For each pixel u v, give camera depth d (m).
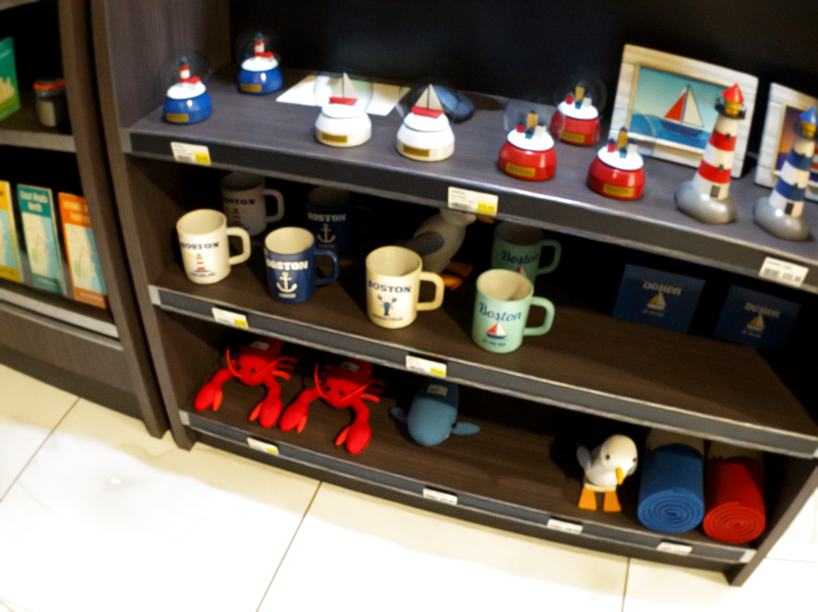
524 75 1.020
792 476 0.978
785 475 1.012
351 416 1.281
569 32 0.957
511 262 1.065
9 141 1.110
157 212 1.047
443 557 1.177
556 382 0.937
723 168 0.740
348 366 1.295
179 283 1.086
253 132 0.901
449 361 0.968
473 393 1.345
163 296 1.069
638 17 0.908
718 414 0.906
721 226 0.768
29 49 1.237
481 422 1.285
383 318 1.011
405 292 0.983
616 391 0.938
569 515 1.119
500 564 1.169
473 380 0.977
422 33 1.026
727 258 0.745
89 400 1.411
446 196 0.812
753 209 0.801
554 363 0.979
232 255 1.156
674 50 0.920
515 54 1.004
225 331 1.387
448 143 0.846
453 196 0.804
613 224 0.767
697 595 1.104
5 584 1.003
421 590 1.121
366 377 1.310
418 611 1.087
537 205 0.783
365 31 1.049
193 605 1.058
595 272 1.171
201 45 1.040
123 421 1.381
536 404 1.328
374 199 1.240
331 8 1.039
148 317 1.114
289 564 1.146
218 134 0.894
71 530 1.143
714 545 1.053
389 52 1.061
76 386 1.396
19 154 1.433
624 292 1.036
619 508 1.123
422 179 0.807
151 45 0.908
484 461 1.209
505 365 0.971
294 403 1.263
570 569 1.161
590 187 0.817
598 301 1.104
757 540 1.050
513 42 0.993
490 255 1.194
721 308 1.015
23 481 1.215
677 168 0.889
